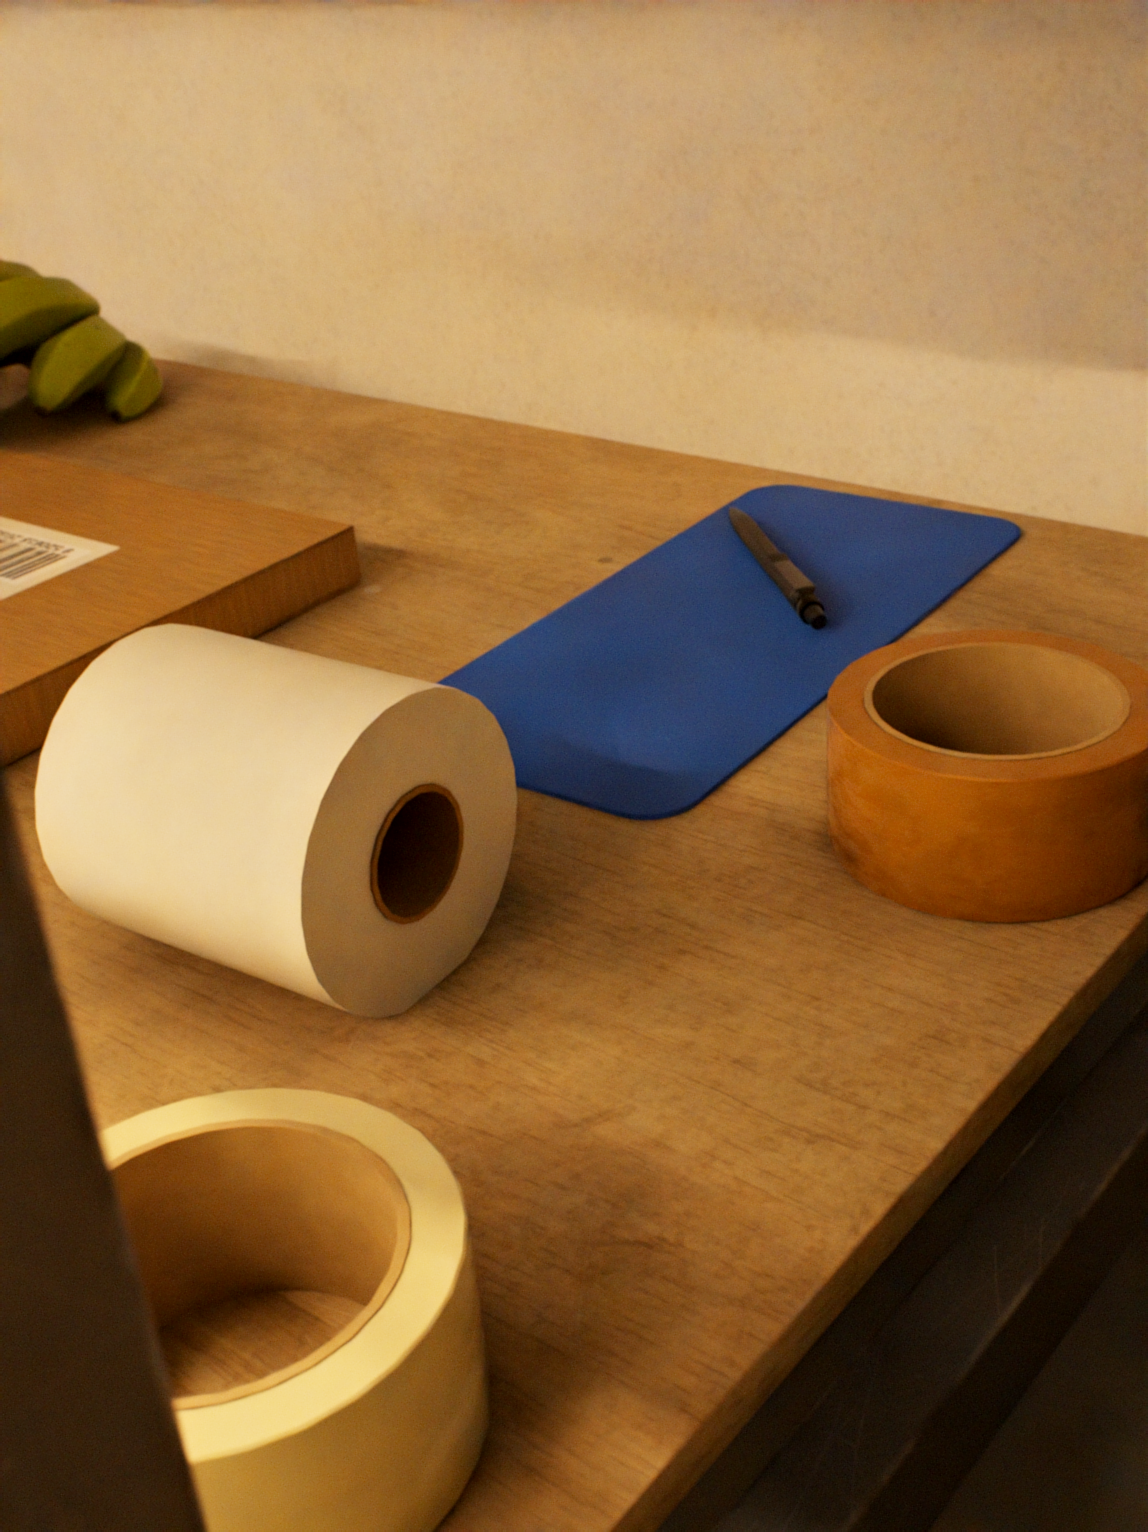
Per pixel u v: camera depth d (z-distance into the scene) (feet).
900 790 1.682
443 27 3.108
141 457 3.224
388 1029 1.629
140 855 1.592
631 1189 1.416
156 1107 1.553
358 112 3.323
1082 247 2.539
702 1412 1.214
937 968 1.649
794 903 1.764
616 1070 1.551
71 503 2.731
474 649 2.365
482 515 2.820
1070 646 1.865
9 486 2.828
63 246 4.089
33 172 4.042
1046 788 1.629
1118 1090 1.562
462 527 2.778
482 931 1.734
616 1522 1.143
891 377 2.832
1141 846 1.725
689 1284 1.320
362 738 1.511
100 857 1.628
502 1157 1.461
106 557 2.509
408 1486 1.106
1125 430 2.616
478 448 3.124
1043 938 1.679
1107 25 2.385
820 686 2.173
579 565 2.601
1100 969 1.635
